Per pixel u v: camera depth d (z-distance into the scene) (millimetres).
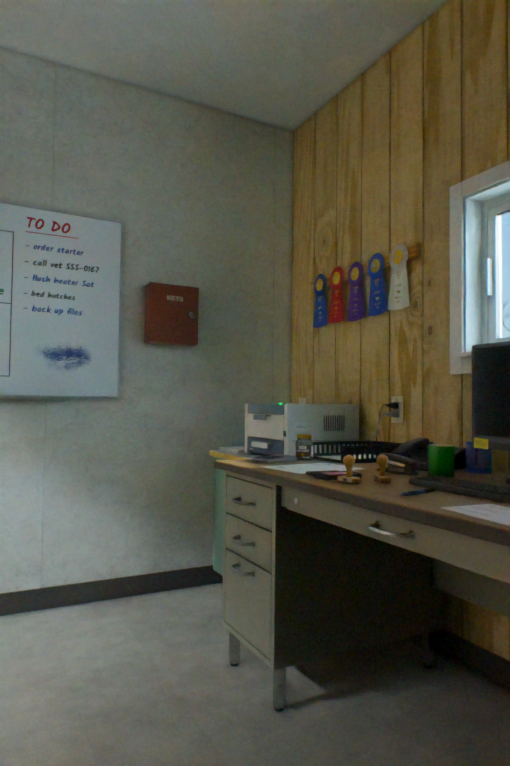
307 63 2599
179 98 2907
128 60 2594
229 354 3000
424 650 2012
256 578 1795
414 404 2287
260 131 3133
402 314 2367
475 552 1032
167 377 2831
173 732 1587
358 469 1808
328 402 2836
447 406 2128
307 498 1547
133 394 2745
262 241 3118
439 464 1613
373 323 2536
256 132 3120
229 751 1503
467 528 1007
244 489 1892
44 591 2522
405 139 2384
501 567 981
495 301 2054
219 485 2822
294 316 3161
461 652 2030
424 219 2268
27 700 1747
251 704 1742
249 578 1839
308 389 3007
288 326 3181
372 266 2506
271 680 1896
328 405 2430
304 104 2952
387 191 2477
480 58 2037
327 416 2425
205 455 2917
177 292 2772
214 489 2935
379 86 2549
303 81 2743
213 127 2995
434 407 2187
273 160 3168
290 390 3200
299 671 1963
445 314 2151
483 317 2092
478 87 2041
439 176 2201
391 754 1500
